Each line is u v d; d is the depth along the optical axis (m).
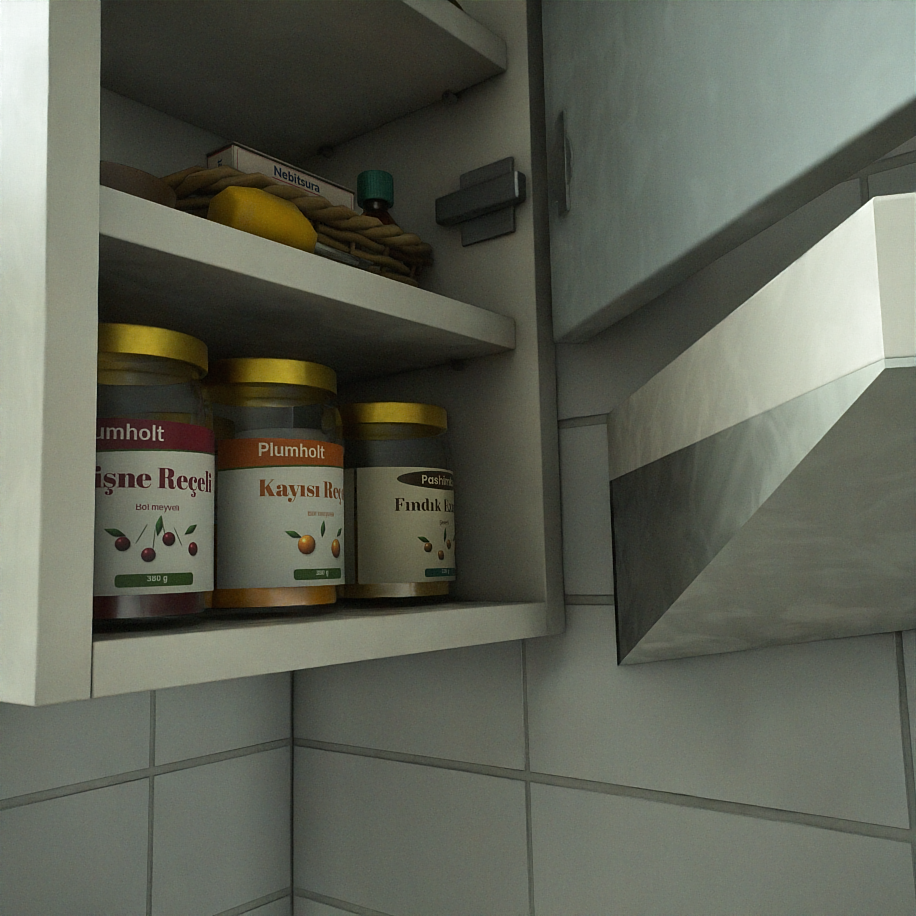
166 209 0.348
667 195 0.377
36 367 0.294
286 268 0.391
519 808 0.521
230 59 0.517
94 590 0.327
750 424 0.281
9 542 0.297
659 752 0.470
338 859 0.607
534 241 0.517
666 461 0.377
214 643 0.330
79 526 0.295
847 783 0.413
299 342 0.489
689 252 0.362
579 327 0.473
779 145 0.303
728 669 0.450
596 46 0.449
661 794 0.469
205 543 0.359
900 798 0.399
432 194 0.568
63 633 0.288
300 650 0.361
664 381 0.378
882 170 0.422
